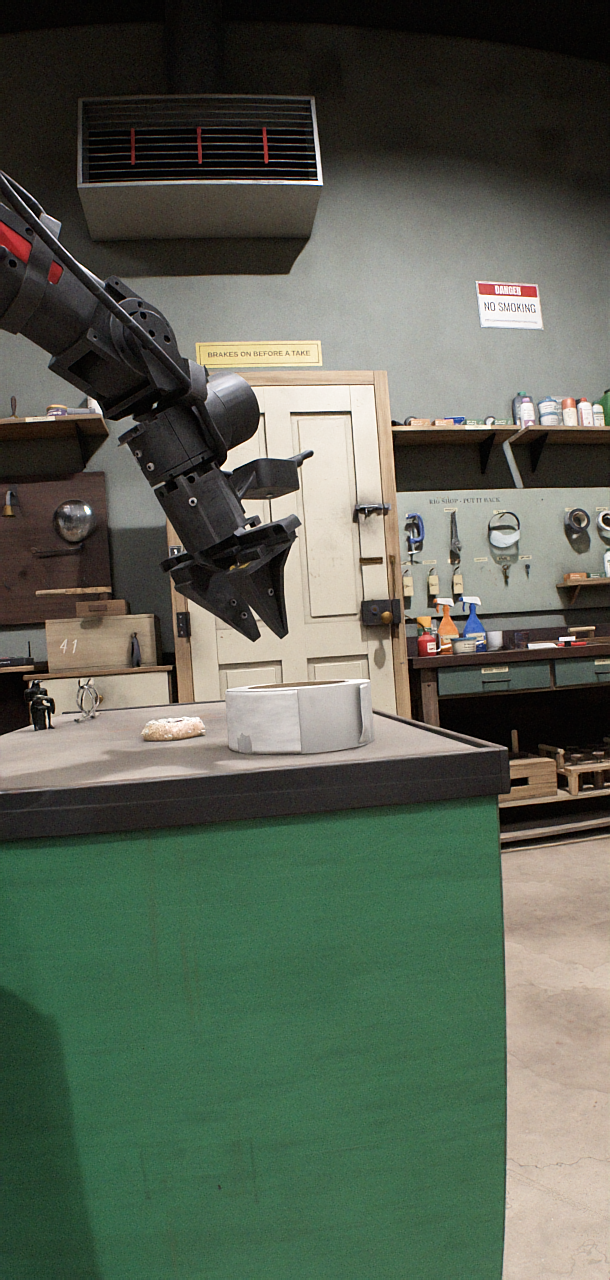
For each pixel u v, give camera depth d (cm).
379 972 39.7
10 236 38.4
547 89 328.6
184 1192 38.2
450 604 301.6
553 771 281.7
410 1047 39.9
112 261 301.1
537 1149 105.6
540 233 326.8
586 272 329.8
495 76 324.9
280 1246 38.9
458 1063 40.3
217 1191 38.5
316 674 262.0
